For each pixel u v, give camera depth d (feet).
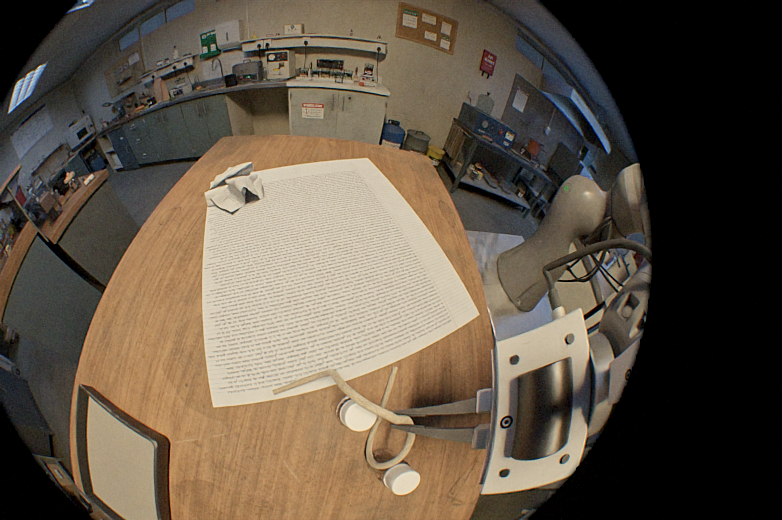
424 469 0.477
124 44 3.159
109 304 0.922
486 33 2.064
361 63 4.880
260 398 0.731
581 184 0.486
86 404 0.469
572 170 3.085
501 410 0.187
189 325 0.909
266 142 2.065
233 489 0.441
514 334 1.183
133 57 3.848
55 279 1.741
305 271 1.109
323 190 1.523
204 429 0.615
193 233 1.270
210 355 0.829
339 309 0.984
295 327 0.930
